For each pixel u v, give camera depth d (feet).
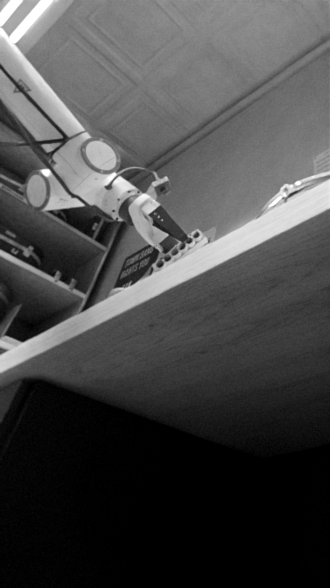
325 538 2.353
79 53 8.255
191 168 8.538
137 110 9.116
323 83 7.115
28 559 1.683
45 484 1.859
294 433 2.561
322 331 1.692
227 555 2.384
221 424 2.463
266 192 5.941
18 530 1.705
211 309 1.588
